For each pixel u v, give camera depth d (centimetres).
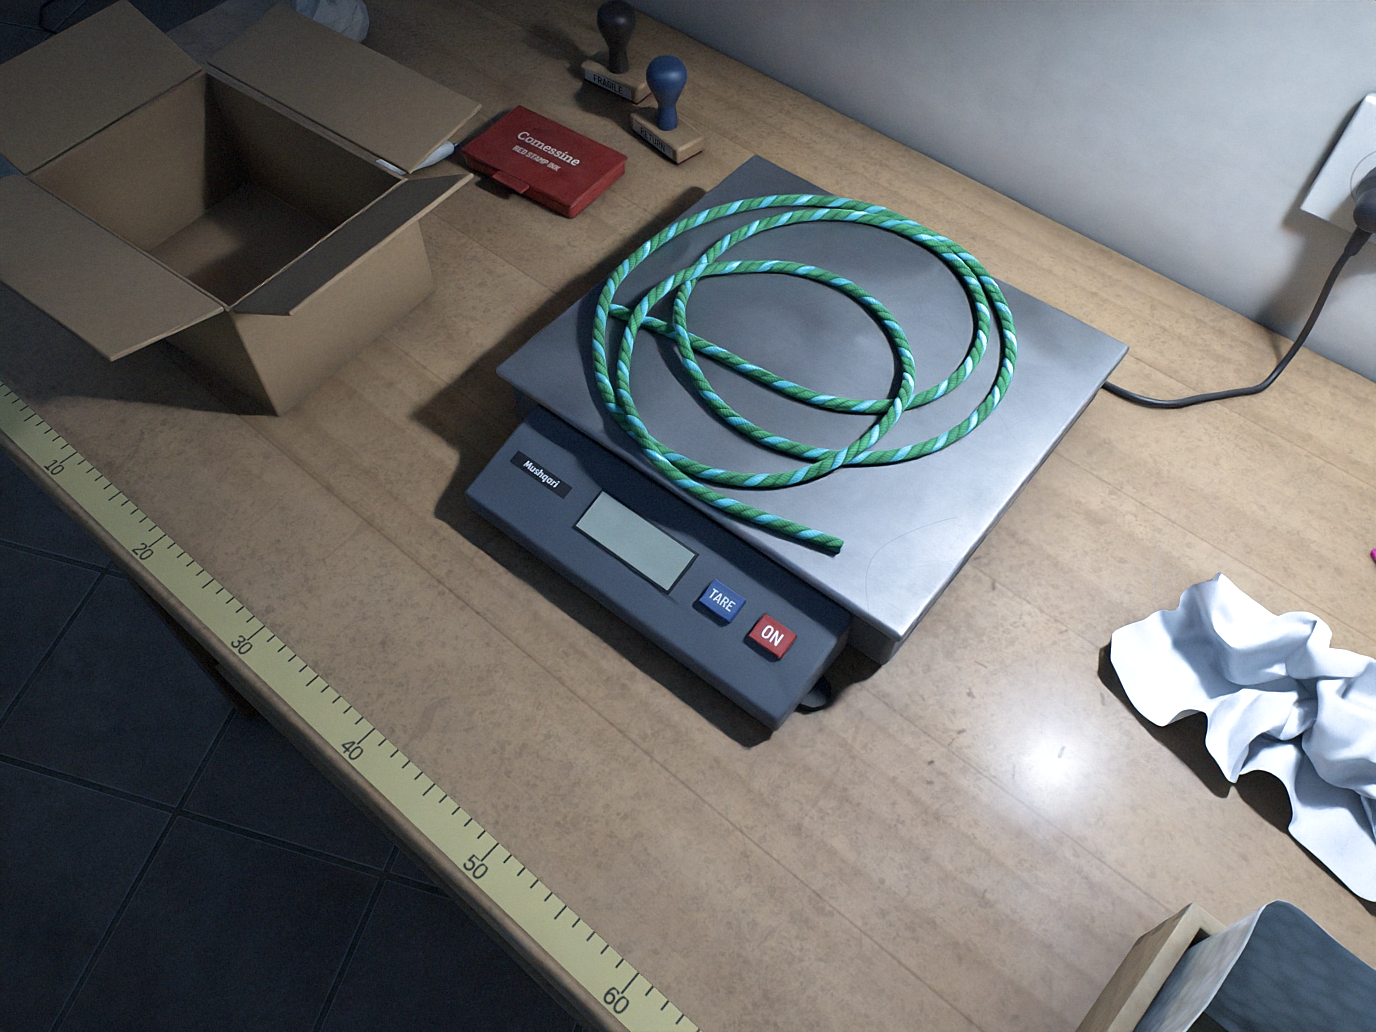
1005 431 64.9
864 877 55.8
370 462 70.3
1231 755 57.9
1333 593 65.5
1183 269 79.8
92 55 74.9
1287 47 65.4
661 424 64.9
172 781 148.9
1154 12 69.3
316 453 70.7
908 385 64.8
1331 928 54.6
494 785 58.4
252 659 62.4
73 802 147.1
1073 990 52.9
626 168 86.9
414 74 74.8
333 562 66.1
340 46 76.7
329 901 140.2
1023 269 80.9
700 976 53.1
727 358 67.0
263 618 63.9
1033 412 65.7
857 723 60.5
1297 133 68.3
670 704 61.1
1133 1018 45.7
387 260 73.2
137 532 67.1
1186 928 47.8
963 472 63.1
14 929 137.9
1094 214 81.8
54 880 141.3
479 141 86.0
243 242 81.2
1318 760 56.8
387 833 129.1
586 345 68.4
